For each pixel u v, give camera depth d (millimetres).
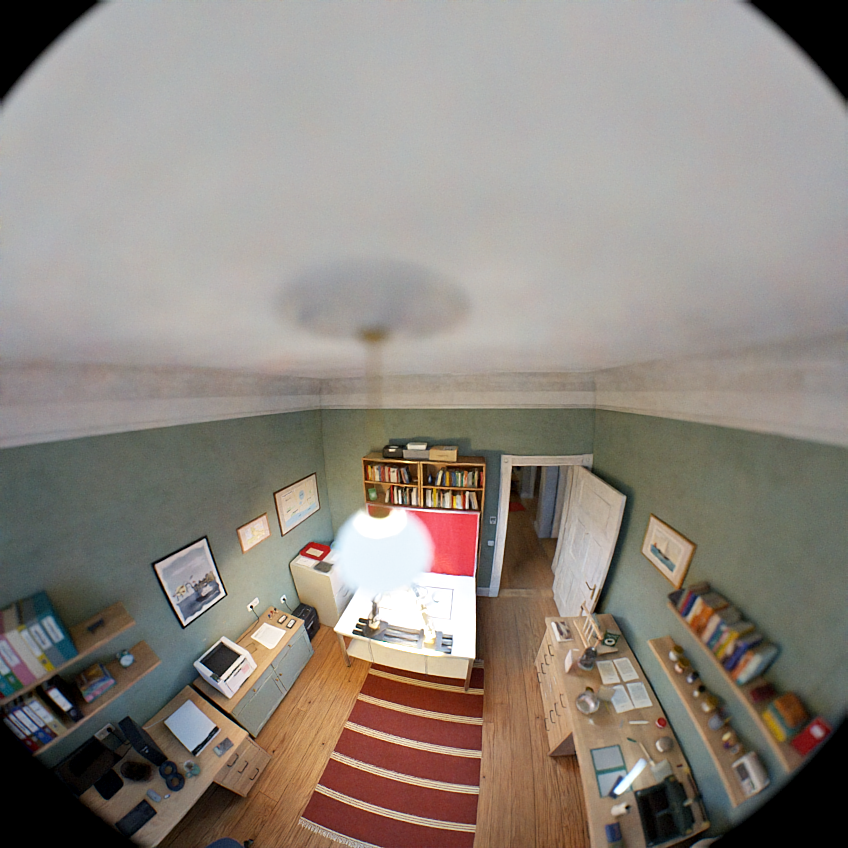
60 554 410
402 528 655
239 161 126
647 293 376
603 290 404
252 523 1912
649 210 171
